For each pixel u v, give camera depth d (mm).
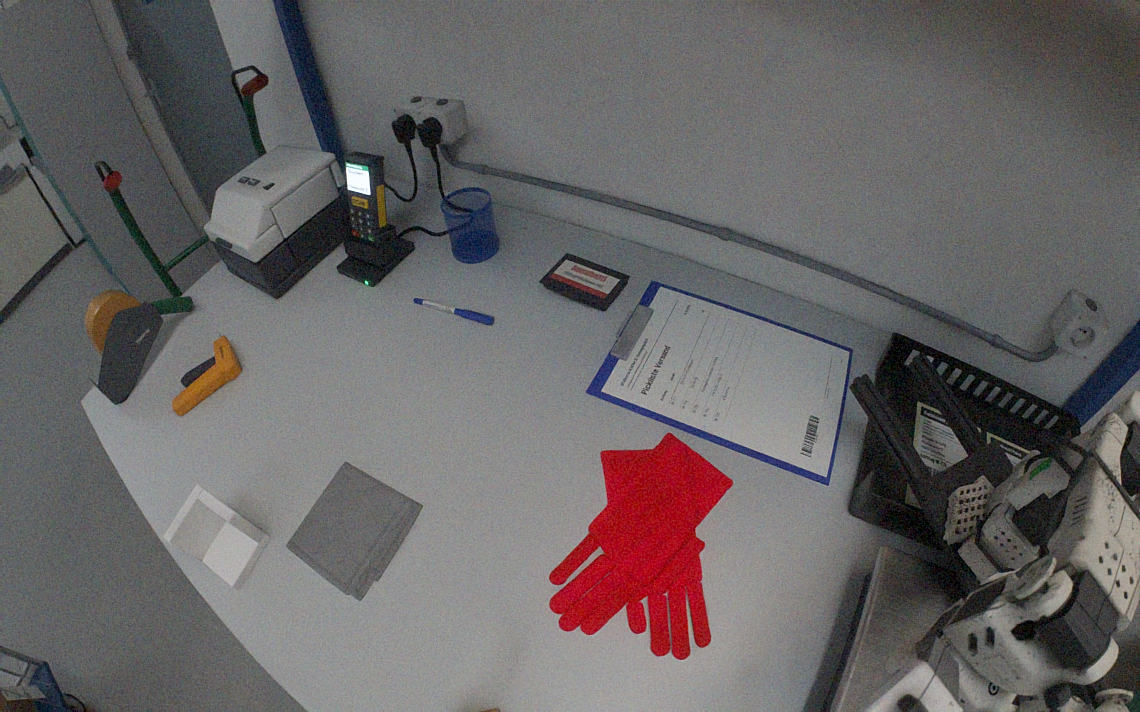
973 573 337
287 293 793
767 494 520
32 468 1514
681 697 393
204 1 1006
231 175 1726
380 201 731
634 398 611
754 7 454
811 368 621
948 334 600
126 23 1296
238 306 784
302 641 435
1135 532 125
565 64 637
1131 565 111
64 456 1563
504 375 650
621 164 722
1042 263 440
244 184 739
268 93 1023
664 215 732
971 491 373
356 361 682
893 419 459
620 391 619
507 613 458
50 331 2179
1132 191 300
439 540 511
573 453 572
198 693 1018
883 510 449
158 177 1834
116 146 1562
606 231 838
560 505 532
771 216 650
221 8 857
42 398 1805
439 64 738
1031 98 333
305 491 552
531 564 491
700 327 678
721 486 524
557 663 424
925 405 567
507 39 647
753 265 727
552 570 486
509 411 614
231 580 461
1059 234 402
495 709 380
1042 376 531
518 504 535
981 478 380
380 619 454
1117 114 266
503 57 675
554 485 548
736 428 574
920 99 421
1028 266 457
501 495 543
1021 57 312
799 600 440
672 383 622
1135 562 117
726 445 561
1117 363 401
